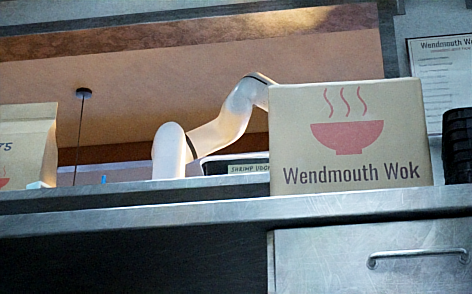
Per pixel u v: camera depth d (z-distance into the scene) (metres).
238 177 1.916
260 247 1.560
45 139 2.202
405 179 1.561
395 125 1.620
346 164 1.587
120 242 1.538
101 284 1.714
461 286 1.375
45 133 2.215
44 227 1.516
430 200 1.436
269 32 2.525
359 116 1.637
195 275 1.675
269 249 1.477
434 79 2.217
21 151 2.180
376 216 1.450
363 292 1.394
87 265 1.630
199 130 2.494
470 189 1.436
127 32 2.523
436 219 1.440
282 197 1.479
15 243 1.540
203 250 1.570
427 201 1.436
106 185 1.954
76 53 2.611
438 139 2.162
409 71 2.246
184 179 1.933
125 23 2.499
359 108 1.647
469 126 1.565
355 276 1.409
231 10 2.466
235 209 1.480
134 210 1.508
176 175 2.264
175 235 1.513
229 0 2.491
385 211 1.438
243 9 2.462
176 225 1.482
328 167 1.588
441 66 2.241
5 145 2.197
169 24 2.491
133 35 2.535
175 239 1.528
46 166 2.214
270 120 1.653
